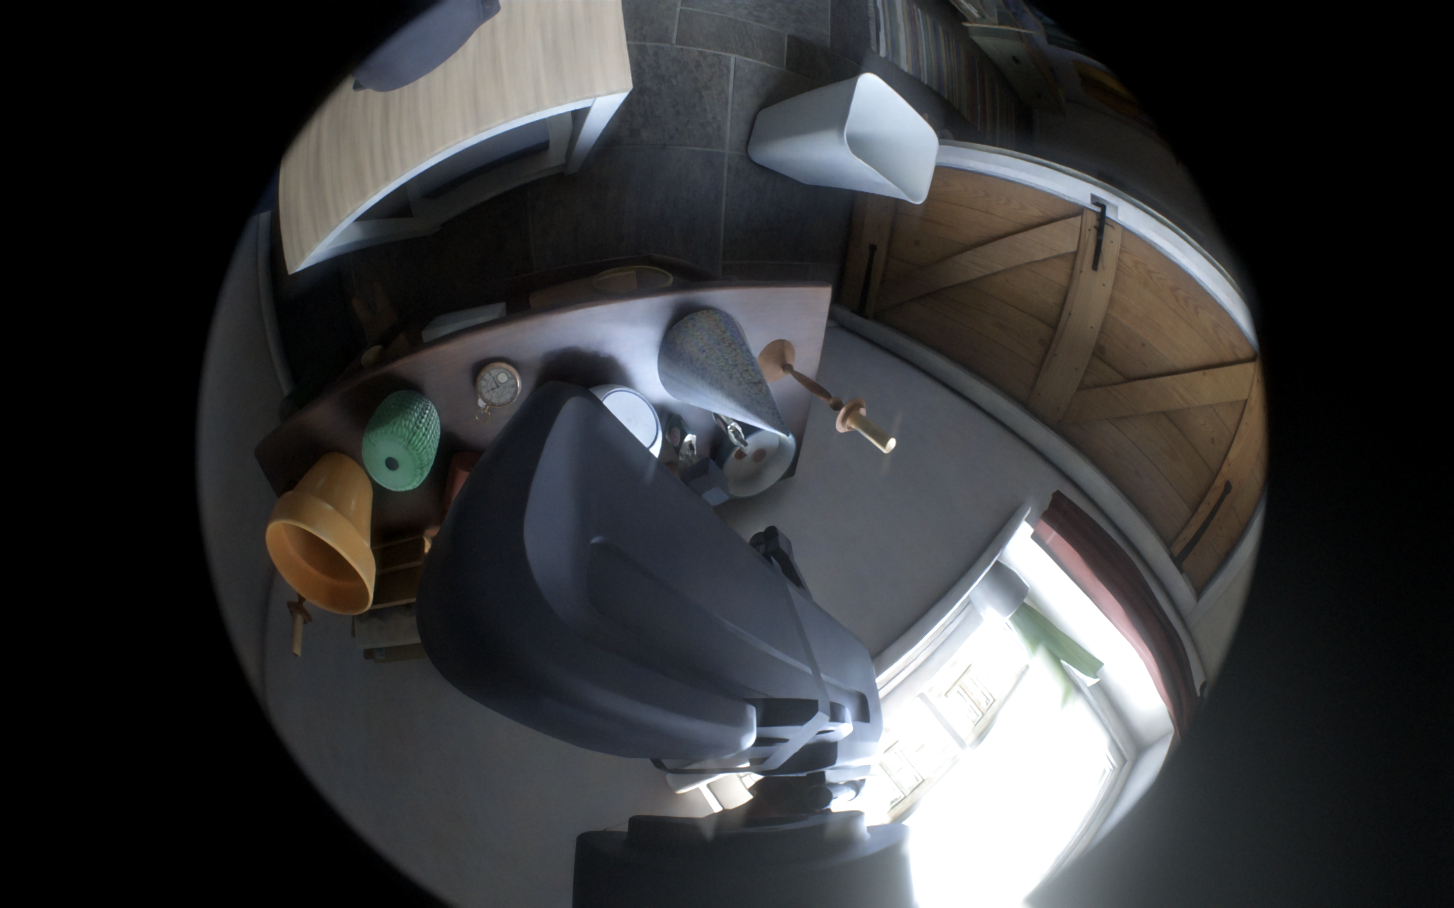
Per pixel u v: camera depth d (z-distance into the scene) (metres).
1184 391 0.237
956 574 0.470
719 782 0.329
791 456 0.495
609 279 0.717
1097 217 0.329
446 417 0.247
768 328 0.380
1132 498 0.463
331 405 0.155
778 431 0.263
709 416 0.417
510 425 0.052
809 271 1.265
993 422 0.880
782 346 0.397
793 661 0.092
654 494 0.083
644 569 0.066
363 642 0.187
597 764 0.248
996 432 0.834
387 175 0.115
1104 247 0.357
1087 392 0.571
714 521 0.101
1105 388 0.509
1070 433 0.663
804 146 0.623
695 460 0.360
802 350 0.426
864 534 0.542
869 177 0.650
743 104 0.704
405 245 0.502
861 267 1.214
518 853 0.108
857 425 0.312
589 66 0.155
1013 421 0.821
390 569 0.233
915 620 0.412
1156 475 0.373
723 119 0.725
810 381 0.365
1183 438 0.264
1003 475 0.677
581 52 0.137
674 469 0.418
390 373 0.190
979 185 0.637
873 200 1.014
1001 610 0.438
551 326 0.261
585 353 0.294
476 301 0.630
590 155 0.651
